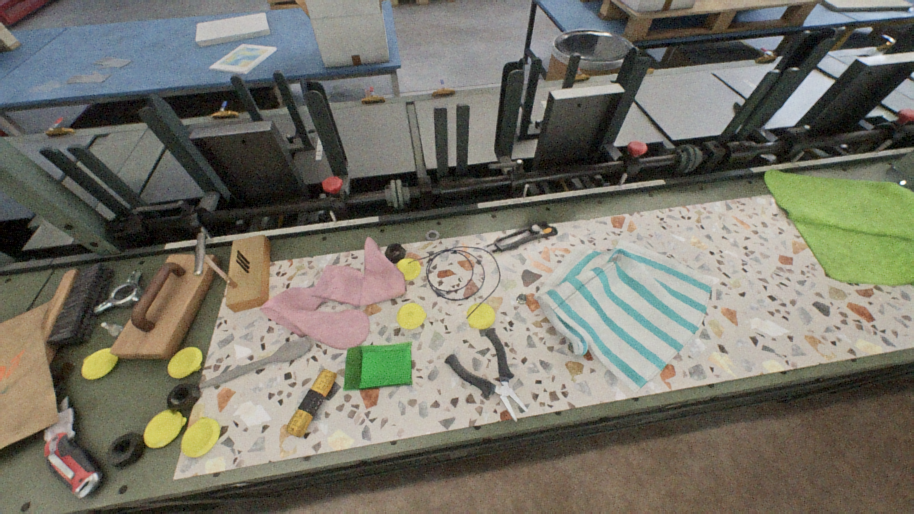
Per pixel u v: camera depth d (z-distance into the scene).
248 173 0.669
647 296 0.582
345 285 0.617
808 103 0.947
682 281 0.607
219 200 1.046
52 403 0.493
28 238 0.877
